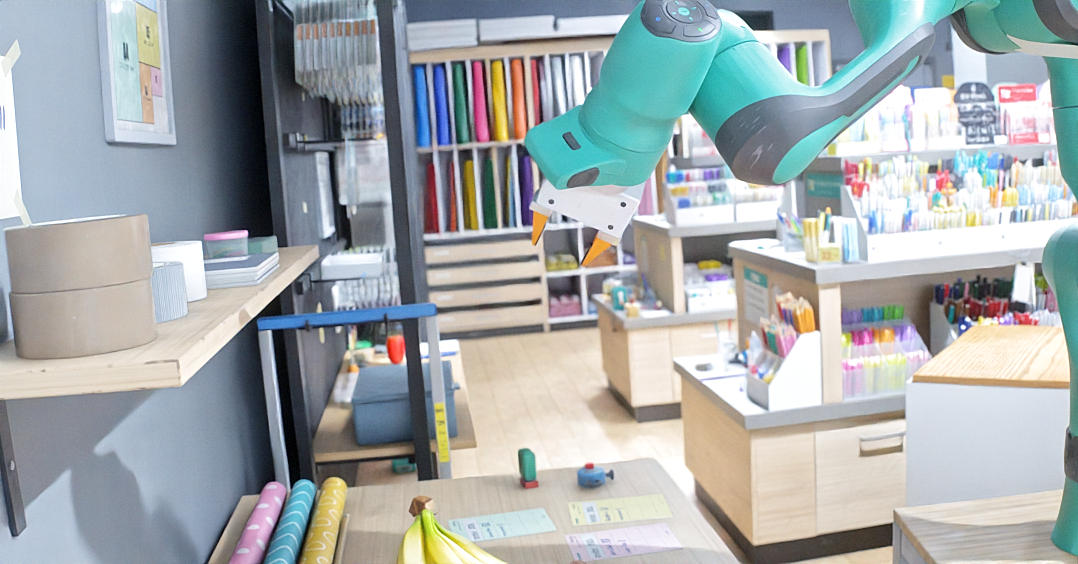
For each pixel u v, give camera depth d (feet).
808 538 11.443
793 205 13.315
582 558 4.568
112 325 2.496
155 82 4.768
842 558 11.410
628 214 3.389
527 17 29.057
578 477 5.582
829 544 11.481
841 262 11.152
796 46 28.715
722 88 3.049
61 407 3.240
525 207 27.459
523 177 27.796
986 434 8.675
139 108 4.454
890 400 11.118
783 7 29.823
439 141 26.752
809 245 11.408
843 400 11.168
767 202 17.769
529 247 27.524
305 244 7.597
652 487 5.478
